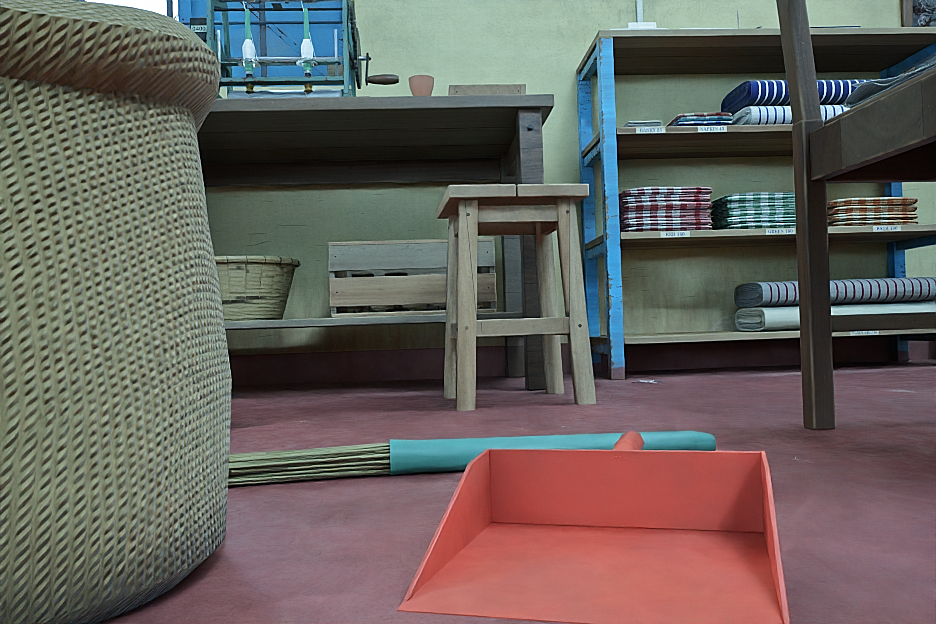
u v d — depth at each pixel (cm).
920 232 239.9
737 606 45.4
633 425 128.2
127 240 48.5
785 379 209.5
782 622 43.0
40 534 42.9
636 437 70.8
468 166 255.0
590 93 261.7
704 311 268.0
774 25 270.8
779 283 239.1
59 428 43.5
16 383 42.0
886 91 102.4
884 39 240.2
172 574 49.8
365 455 90.2
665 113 267.9
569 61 265.9
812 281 116.1
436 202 262.4
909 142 93.6
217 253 257.5
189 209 54.0
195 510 53.0
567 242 165.3
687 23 268.7
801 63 116.3
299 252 259.3
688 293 267.7
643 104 267.4
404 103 198.3
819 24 271.8
